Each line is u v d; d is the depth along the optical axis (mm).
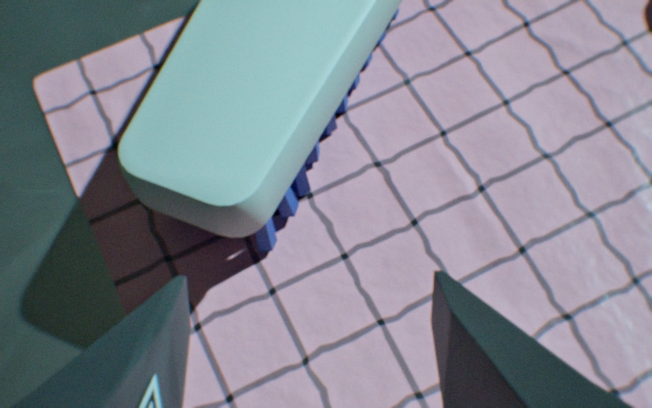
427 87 274
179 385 116
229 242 250
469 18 288
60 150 271
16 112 280
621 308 232
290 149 216
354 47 231
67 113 278
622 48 277
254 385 227
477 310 110
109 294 245
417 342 231
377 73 278
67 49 293
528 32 283
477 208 251
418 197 254
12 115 280
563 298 235
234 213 208
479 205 251
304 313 237
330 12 233
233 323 237
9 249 255
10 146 274
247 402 225
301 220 252
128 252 250
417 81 275
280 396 225
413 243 246
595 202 249
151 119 219
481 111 268
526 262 241
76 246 254
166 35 292
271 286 242
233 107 219
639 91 268
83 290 246
